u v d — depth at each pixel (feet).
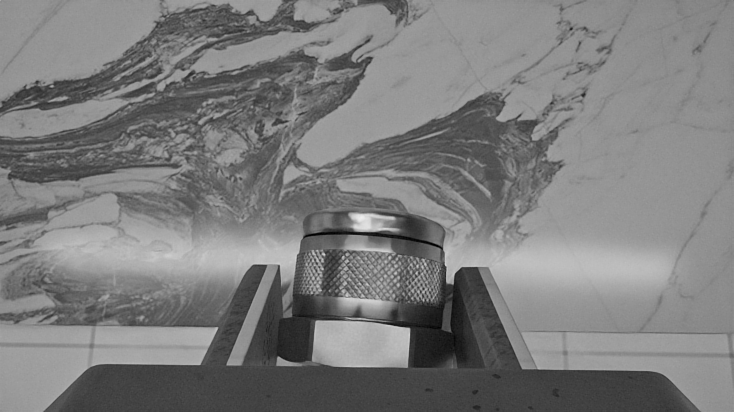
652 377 0.291
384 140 0.609
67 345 0.582
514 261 0.574
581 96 0.609
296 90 0.626
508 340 0.385
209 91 0.630
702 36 0.618
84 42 0.651
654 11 0.627
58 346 0.582
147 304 0.582
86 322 0.581
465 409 0.270
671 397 0.279
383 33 0.636
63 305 0.586
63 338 0.584
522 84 0.615
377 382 0.287
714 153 0.589
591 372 0.294
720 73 0.608
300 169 0.606
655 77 0.610
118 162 0.617
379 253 0.447
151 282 0.587
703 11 0.624
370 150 0.607
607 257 0.571
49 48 0.651
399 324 0.453
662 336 0.558
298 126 0.617
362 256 0.447
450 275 0.574
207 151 0.615
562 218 0.582
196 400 0.275
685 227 0.574
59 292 0.589
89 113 0.631
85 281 0.590
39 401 0.571
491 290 0.456
